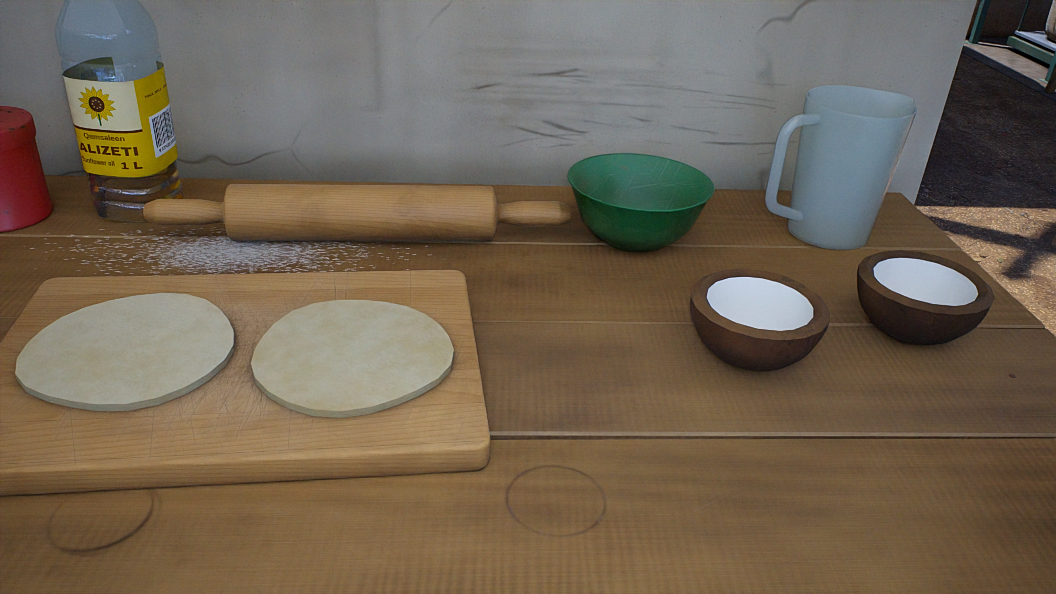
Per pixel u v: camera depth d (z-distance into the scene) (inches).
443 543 20.83
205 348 25.43
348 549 20.52
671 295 31.87
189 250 32.96
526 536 21.17
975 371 28.54
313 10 36.75
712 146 41.15
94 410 23.07
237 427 22.79
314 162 40.24
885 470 24.01
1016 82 187.10
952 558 21.29
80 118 32.36
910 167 42.41
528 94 39.25
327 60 37.87
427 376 24.81
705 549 21.11
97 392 23.38
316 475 22.33
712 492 22.87
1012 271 108.42
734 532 21.66
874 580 20.54
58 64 37.20
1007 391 27.64
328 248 33.68
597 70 38.90
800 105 40.39
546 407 25.56
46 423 22.53
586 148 40.78
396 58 38.02
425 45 37.82
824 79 39.82
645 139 40.74
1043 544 21.87
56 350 24.95
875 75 39.88
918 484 23.58
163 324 26.41
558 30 37.87
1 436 22.01
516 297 31.17
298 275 29.93
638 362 27.88
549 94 39.32
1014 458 24.76
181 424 22.78
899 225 38.30
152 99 32.82
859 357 28.87
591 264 33.66
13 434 22.10
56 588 19.11
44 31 36.46
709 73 39.31
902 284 31.12
